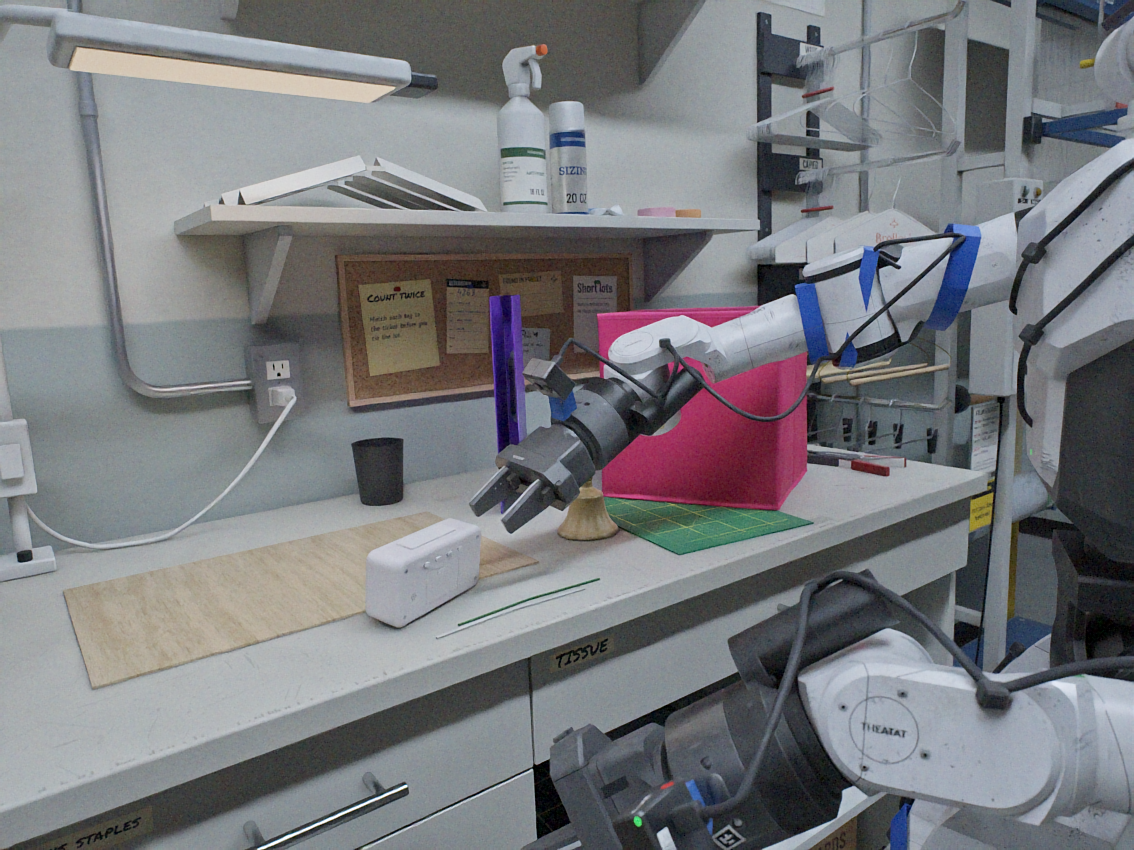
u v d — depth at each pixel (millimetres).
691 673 938
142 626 798
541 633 773
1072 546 681
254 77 826
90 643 763
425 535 818
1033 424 672
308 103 1223
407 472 1385
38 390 1052
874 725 404
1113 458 562
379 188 1179
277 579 917
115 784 559
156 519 1153
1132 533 569
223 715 626
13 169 1013
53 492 1074
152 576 944
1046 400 609
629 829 394
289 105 1206
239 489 1219
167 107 1109
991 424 1984
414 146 1333
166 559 1015
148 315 1121
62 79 1034
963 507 1291
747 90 1794
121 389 1110
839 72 1983
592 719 851
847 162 2038
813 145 1847
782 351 944
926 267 873
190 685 678
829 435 2109
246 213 979
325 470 1297
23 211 1023
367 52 1269
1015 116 1897
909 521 1196
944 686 394
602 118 1560
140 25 728
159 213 1116
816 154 1942
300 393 1210
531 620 783
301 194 1230
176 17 1105
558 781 493
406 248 1342
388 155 1307
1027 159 1918
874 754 402
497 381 1173
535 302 1496
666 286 1626
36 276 1039
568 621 792
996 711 385
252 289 1174
